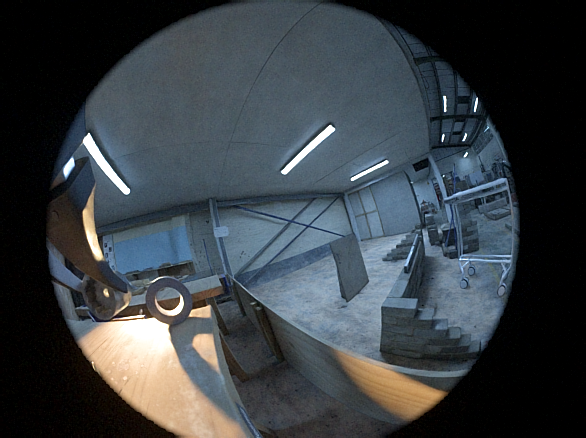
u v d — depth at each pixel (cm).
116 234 165.2
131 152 72.4
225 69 47.3
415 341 35.9
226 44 25.4
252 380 58.0
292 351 60.4
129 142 60.6
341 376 28.3
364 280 167.9
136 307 34.9
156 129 70.4
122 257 167.0
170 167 131.1
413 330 39.3
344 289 144.9
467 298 32.9
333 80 70.8
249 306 128.3
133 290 69.8
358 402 18.6
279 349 78.9
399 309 49.1
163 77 28.7
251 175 232.9
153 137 76.3
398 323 48.4
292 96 90.0
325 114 119.3
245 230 332.3
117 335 9.8
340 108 109.5
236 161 177.6
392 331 50.8
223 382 8.3
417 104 73.5
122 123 37.7
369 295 138.0
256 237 342.7
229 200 295.4
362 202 499.4
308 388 45.6
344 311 127.2
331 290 192.2
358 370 22.4
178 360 10.7
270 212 376.6
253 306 90.3
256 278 320.2
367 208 486.0
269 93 82.5
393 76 47.2
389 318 53.8
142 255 197.7
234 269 299.7
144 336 14.5
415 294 83.7
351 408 20.4
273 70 58.4
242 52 36.2
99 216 108.9
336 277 238.6
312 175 302.1
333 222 498.9
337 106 106.4
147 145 79.9
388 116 114.6
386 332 54.3
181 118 75.6
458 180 586.7
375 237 471.2
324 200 499.1
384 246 319.5
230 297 247.1
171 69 26.3
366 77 60.2
